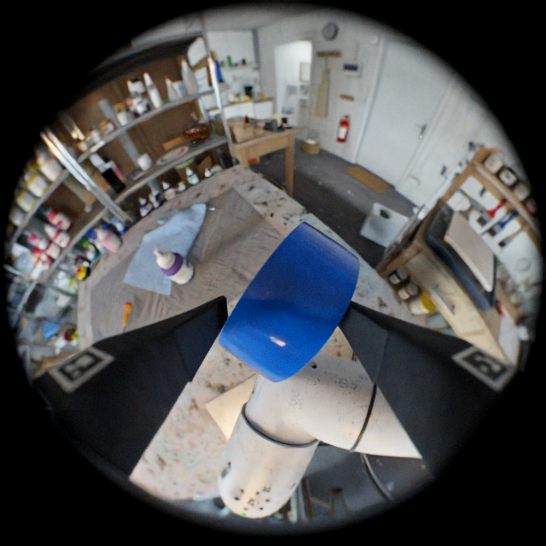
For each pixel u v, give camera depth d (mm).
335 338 401
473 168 318
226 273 514
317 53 1058
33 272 393
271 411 147
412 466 437
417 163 1348
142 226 677
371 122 1507
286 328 69
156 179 1102
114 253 613
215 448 264
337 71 1162
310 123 2263
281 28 886
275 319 70
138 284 511
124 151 733
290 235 84
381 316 52
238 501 73
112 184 527
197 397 339
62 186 502
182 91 466
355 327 64
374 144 1729
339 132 1866
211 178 807
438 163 1106
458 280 366
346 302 71
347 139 1975
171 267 420
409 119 1073
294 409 139
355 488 453
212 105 2159
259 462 107
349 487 469
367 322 55
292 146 1092
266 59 1582
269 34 1061
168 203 739
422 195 1553
